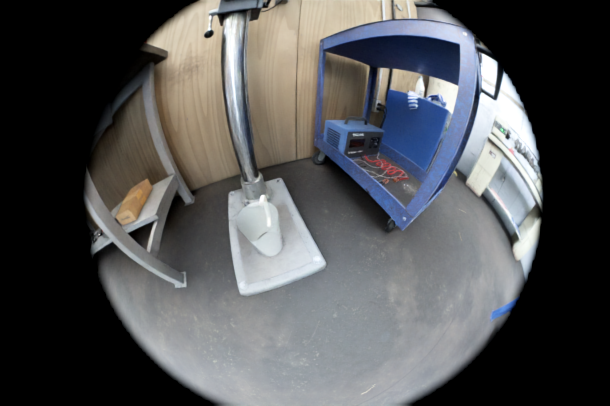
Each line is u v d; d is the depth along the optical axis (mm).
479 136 716
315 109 709
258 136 678
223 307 278
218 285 331
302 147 860
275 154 807
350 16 244
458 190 842
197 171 606
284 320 287
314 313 311
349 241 505
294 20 244
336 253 468
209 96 393
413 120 622
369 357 176
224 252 429
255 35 260
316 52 441
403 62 295
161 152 334
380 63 427
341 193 703
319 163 879
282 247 421
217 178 710
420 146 652
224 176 728
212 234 476
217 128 528
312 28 309
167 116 308
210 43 181
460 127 137
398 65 358
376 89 732
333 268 426
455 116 137
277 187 639
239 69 217
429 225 554
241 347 186
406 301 308
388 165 687
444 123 434
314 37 361
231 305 292
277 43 340
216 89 389
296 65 473
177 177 462
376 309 308
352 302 335
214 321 229
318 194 689
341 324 282
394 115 738
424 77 717
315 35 351
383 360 153
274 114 632
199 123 453
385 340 215
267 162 819
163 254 334
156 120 233
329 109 742
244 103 304
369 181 491
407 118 656
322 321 291
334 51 394
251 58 357
